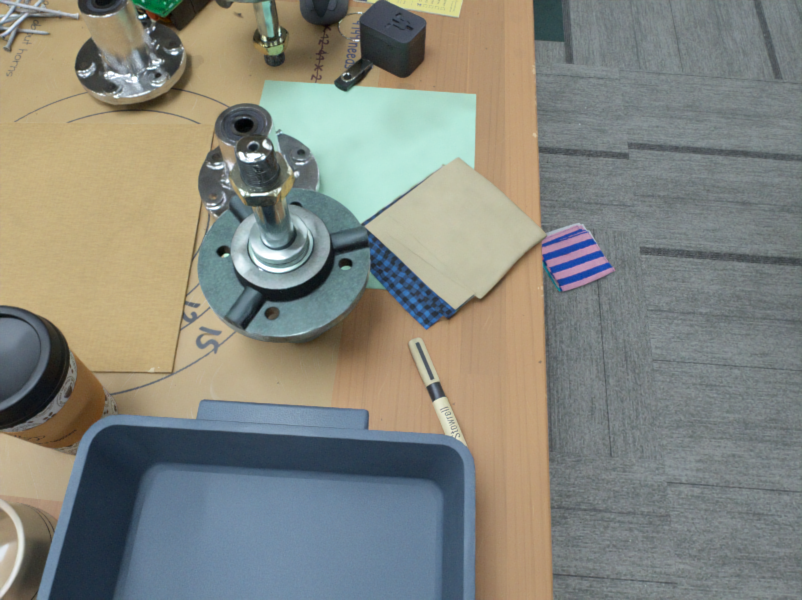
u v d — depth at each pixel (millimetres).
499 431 573
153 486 542
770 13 2102
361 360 601
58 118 729
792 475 1412
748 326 1578
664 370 1521
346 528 529
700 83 1950
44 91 748
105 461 485
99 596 480
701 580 1311
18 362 438
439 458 495
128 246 648
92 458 466
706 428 1458
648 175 1785
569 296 1607
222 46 786
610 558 1328
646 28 2056
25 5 776
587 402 1481
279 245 481
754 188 1772
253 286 492
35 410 437
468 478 455
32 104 738
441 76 769
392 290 630
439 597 505
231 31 798
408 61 745
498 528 535
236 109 597
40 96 744
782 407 1484
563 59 1985
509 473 556
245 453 514
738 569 1322
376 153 711
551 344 1546
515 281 643
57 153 701
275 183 417
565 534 1348
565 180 1772
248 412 477
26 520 452
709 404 1484
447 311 611
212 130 719
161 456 535
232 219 537
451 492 506
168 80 720
